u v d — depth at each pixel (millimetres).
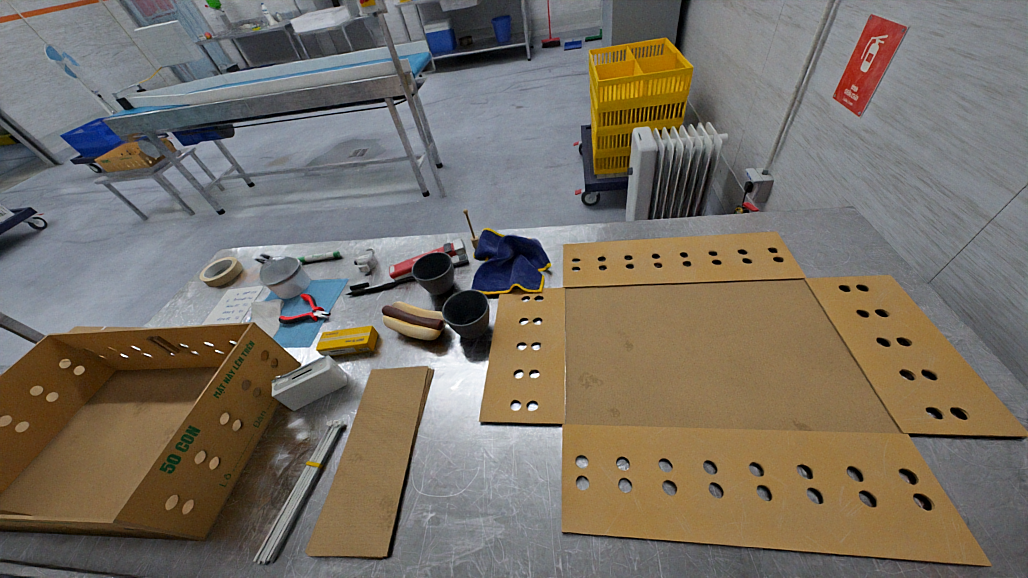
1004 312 688
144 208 3486
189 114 2482
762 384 549
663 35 2516
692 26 2375
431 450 561
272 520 526
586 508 469
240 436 586
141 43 5894
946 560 386
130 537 537
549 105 3704
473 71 4979
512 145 3195
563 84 4070
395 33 5468
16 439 641
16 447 641
